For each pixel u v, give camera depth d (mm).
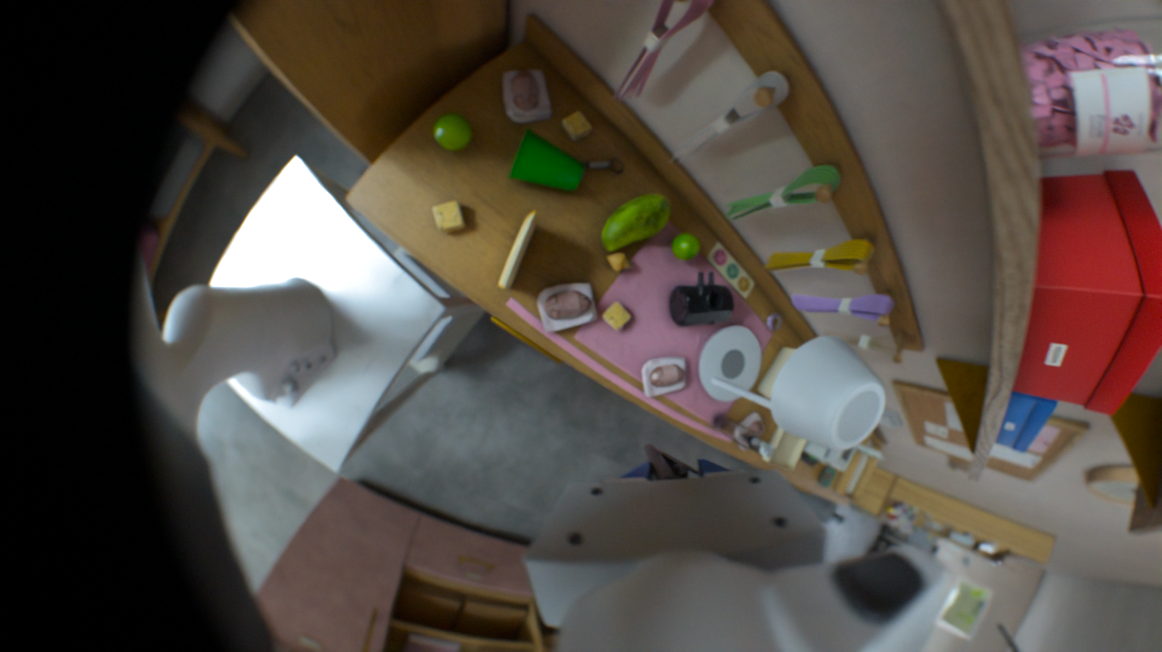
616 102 393
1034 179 72
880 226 353
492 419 1099
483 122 326
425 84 263
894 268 402
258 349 127
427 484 926
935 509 1712
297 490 531
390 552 583
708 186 506
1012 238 97
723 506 131
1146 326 79
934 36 146
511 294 405
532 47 333
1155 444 170
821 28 192
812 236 476
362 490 676
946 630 3545
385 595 445
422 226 308
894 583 63
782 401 440
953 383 487
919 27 147
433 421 942
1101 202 110
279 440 495
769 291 706
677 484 154
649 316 556
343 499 572
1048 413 233
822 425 384
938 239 326
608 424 1442
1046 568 2629
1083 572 1442
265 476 426
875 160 291
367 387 304
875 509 2018
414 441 893
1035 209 80
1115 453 328
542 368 1215
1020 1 80
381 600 421
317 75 97
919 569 66
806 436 429
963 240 301
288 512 482
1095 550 798
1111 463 354
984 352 434
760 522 117
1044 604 2287
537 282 427
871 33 174
